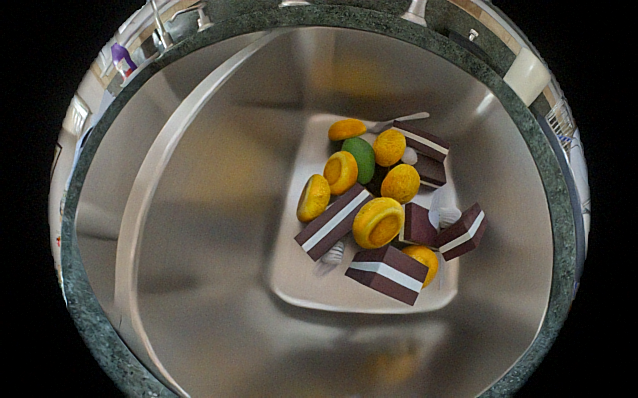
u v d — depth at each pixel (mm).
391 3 97
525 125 71
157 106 215
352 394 54
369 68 200
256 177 163
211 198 98
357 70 209
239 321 112
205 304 86
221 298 108
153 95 184
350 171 212
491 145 160
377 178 322
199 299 82
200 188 85
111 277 60
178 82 207
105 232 121
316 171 286
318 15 114
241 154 126
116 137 126
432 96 210
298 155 289
